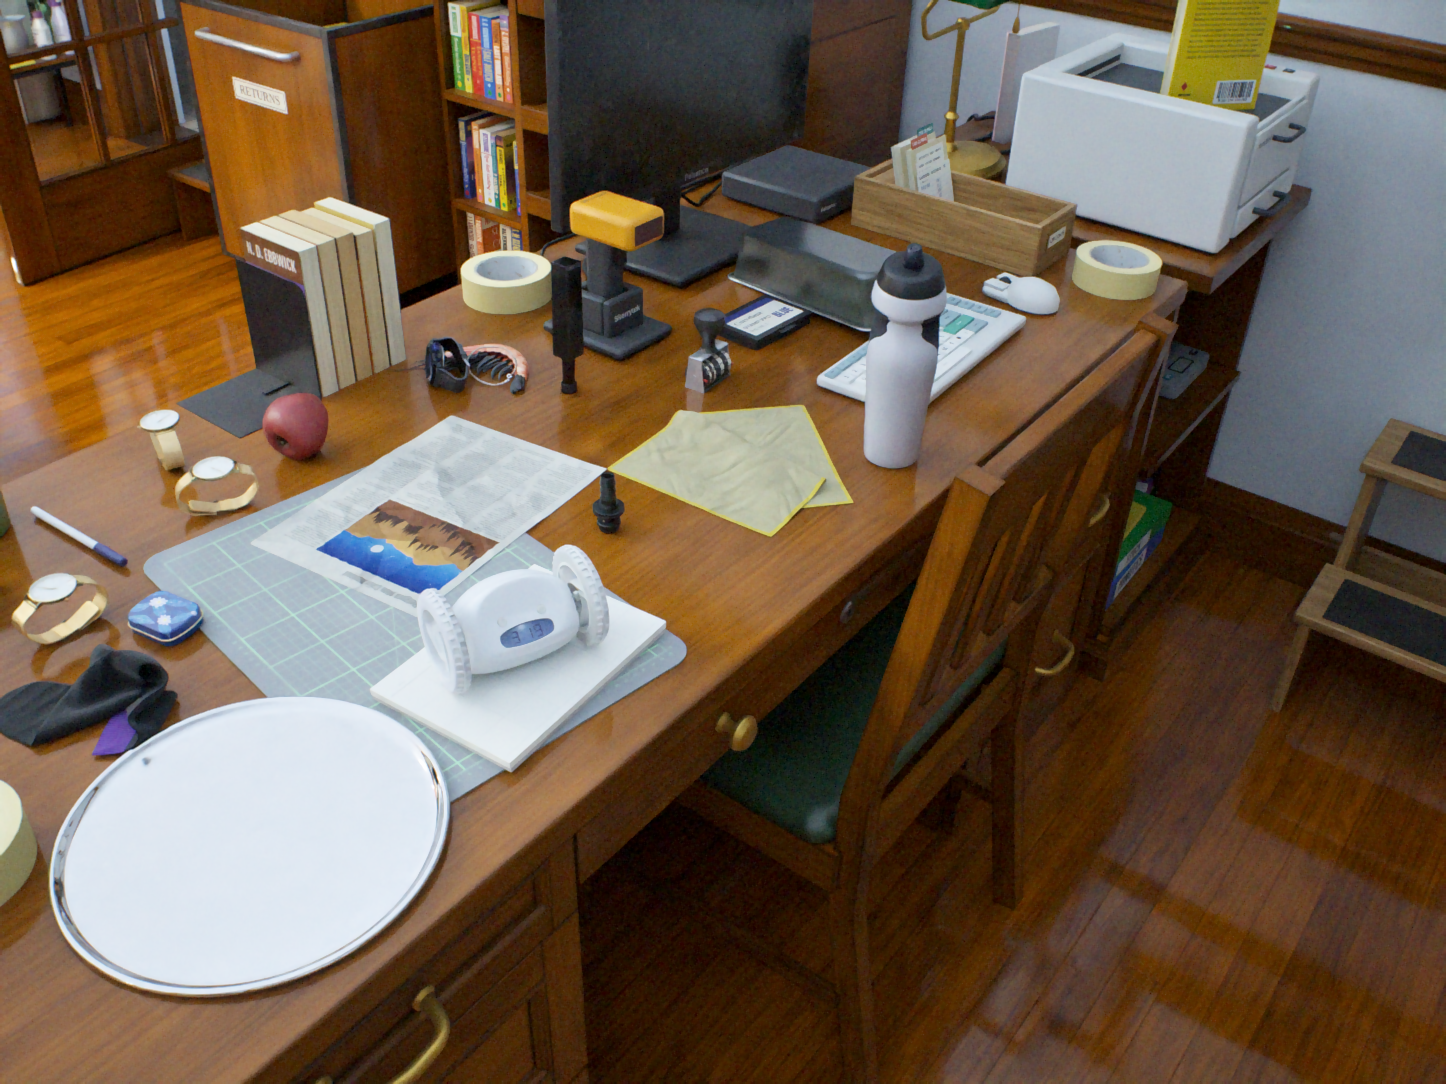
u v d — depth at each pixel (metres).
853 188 1.971
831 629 1.294
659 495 1.325
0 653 1.095
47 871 0.906
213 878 0.905
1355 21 2.024
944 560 1.114
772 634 1.149
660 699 1.075
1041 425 1.155
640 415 1.457
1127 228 1.945
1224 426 2.479
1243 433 2.461
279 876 0.908
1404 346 2.205
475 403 1.469
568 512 1.295
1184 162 1.845
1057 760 2.103
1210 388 2.301
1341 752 2.133
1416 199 2.088
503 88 2.851
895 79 2.502
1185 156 1.841
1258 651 2.344
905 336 1.290
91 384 3.028
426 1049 0.899
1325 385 2.322
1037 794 2.039
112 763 0.984
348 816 0.955
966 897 1.868
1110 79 2.048
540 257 1.715
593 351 1.581
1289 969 1.776
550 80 1.490
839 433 1.437
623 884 1.871
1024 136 1.978
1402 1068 1.650
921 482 1.360
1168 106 1.826
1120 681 2.266
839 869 1.402
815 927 1.818
